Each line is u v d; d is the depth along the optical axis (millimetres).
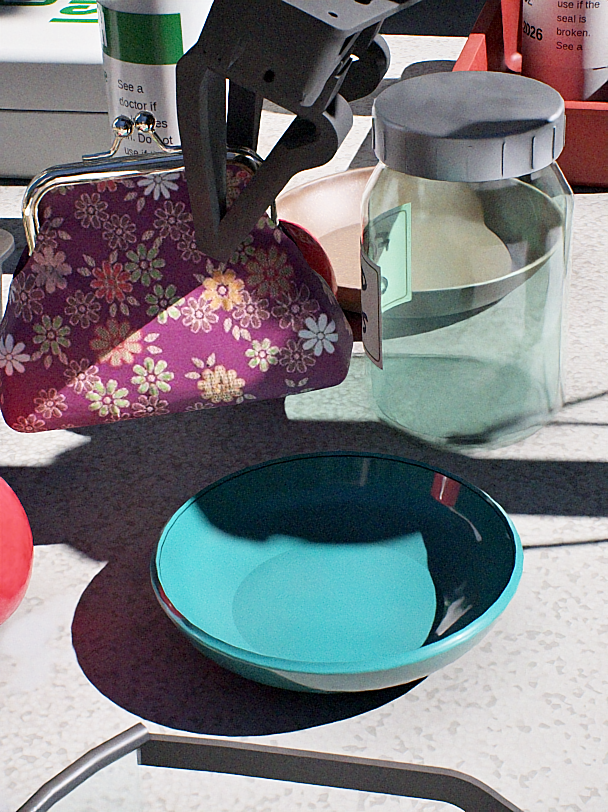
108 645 541
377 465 584
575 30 923
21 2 936
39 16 912
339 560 567
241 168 534
